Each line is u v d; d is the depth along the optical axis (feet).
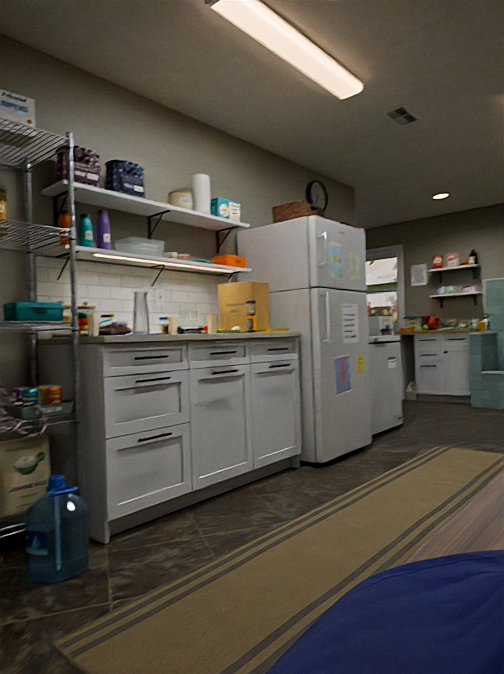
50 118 8.455
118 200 8.795
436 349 19.559
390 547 6.428
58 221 8.509
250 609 5.071
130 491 7.183
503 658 0.490
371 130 12.091
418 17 7.819
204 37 8.148
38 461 6.910
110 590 5.586
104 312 9.117
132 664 4.269
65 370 7.551
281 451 9.973
